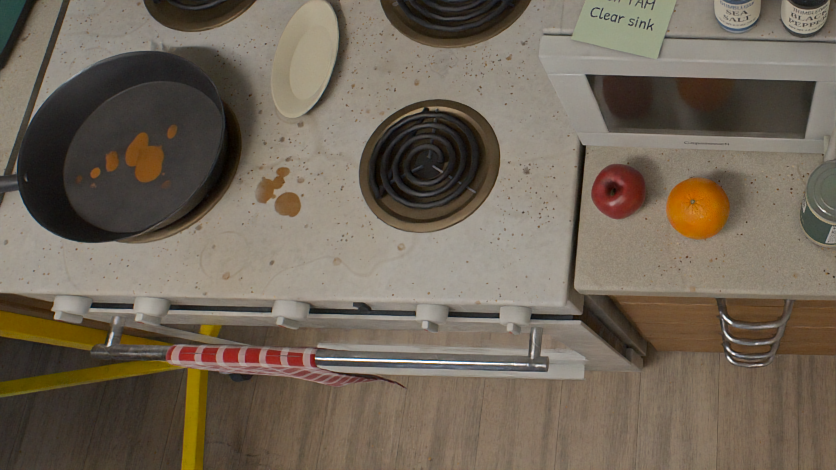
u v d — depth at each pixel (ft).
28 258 3.341
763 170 3.340
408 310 3.582
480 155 3.411
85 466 5.956
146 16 3.713
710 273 3.204
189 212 3.376
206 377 5.540
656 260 3.231
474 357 3.632
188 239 3.341
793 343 5.094
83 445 6.007
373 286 3.242
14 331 4.083
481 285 3.225
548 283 3.217
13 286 3.303
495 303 3.205
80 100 3.438
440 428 5.944
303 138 3.474
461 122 3.422
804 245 3.227
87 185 3.373
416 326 3.782
